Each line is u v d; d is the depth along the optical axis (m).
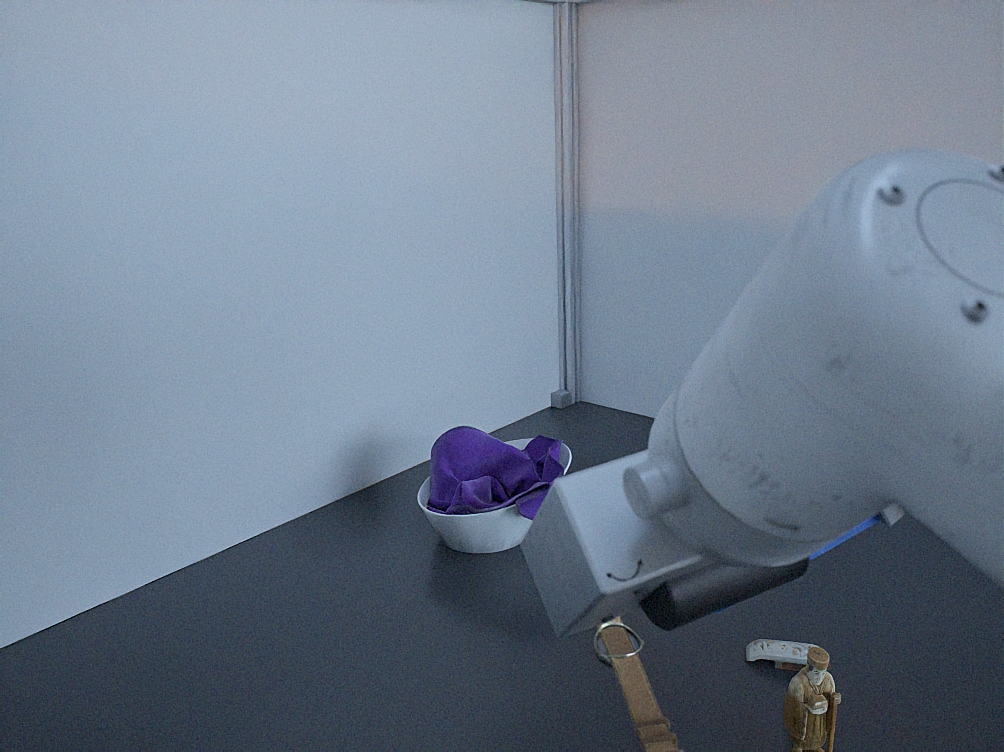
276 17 0.943
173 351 0.919
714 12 1.160
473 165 1.234
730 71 1.166
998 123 0.960
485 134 1.242
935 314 0.166
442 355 1.255
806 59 1.090
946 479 0.183
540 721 0.699
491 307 1.323
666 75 1.235
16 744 0.697
